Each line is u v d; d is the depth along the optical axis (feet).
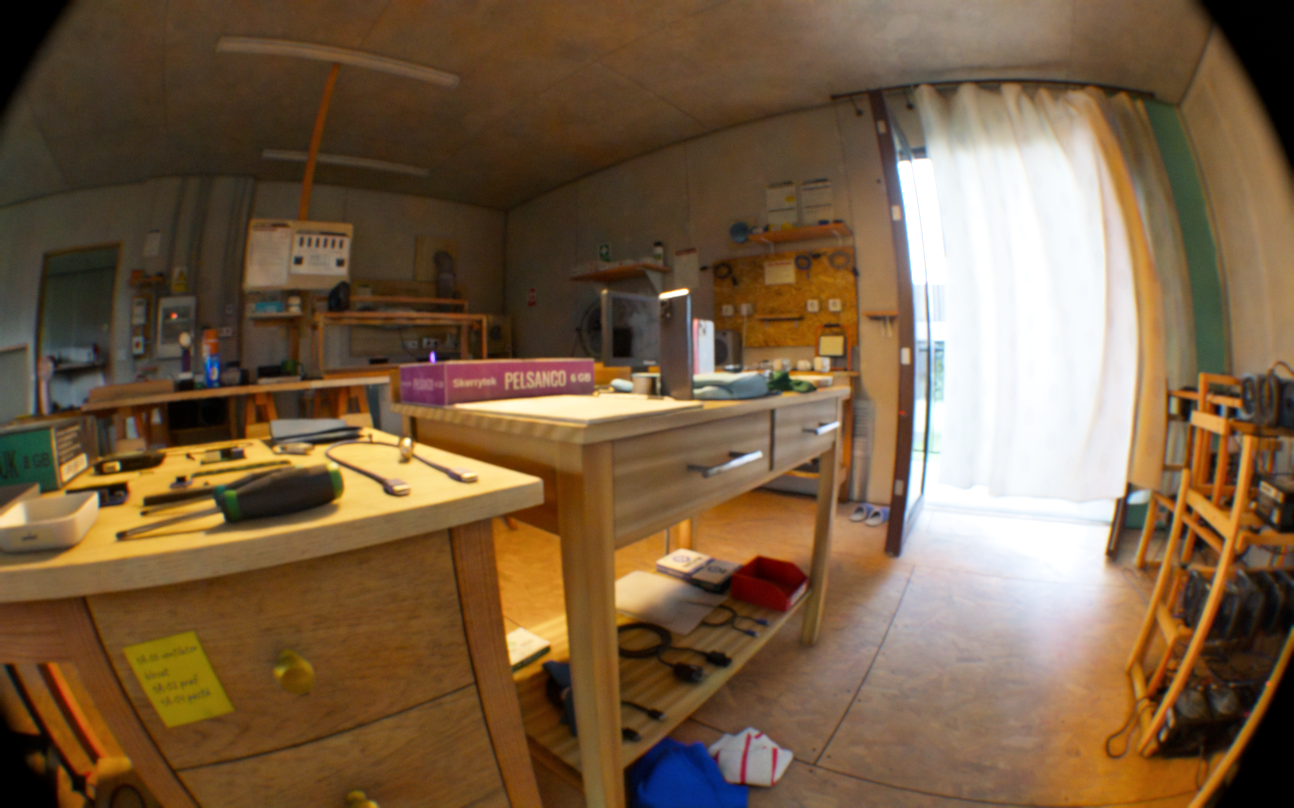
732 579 3.826
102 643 0.389
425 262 13.136
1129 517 4.511
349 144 8.374
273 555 0.733
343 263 6.018
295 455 1.556
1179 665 1.331
